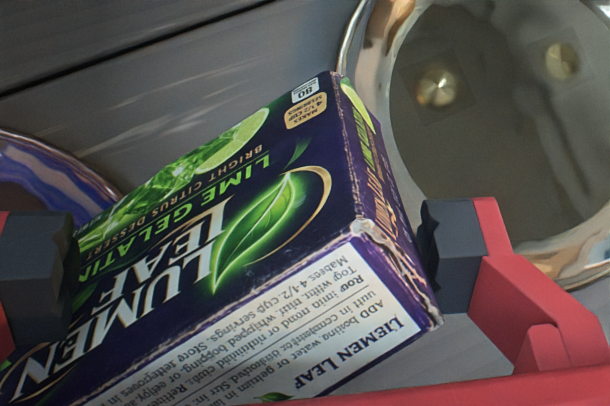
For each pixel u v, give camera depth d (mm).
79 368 124
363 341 130
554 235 375
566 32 402
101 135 309
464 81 374
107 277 146
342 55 341
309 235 125
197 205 154
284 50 346
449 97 369
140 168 312
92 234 168
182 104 324
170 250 143
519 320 139
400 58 364
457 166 364
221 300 122
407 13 368
